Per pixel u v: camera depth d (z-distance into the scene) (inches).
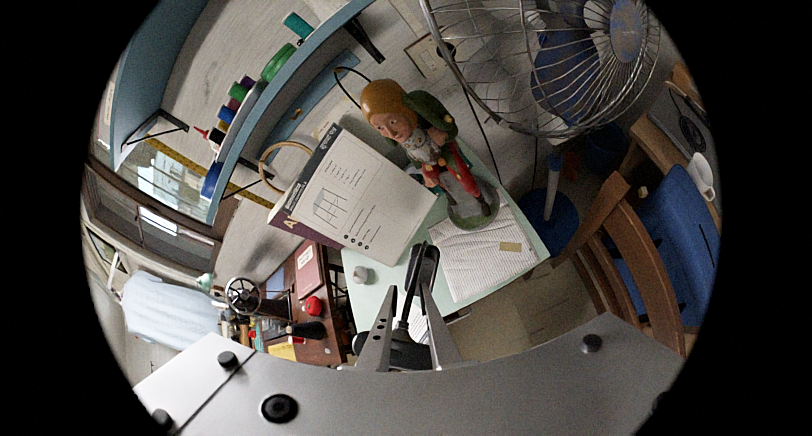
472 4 10.27
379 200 17.01
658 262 3.01
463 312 38.33
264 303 21.71
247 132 8.02
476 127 22.43
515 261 12.85
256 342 29.30
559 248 30.30
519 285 33.77
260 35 8.20
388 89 6.00
